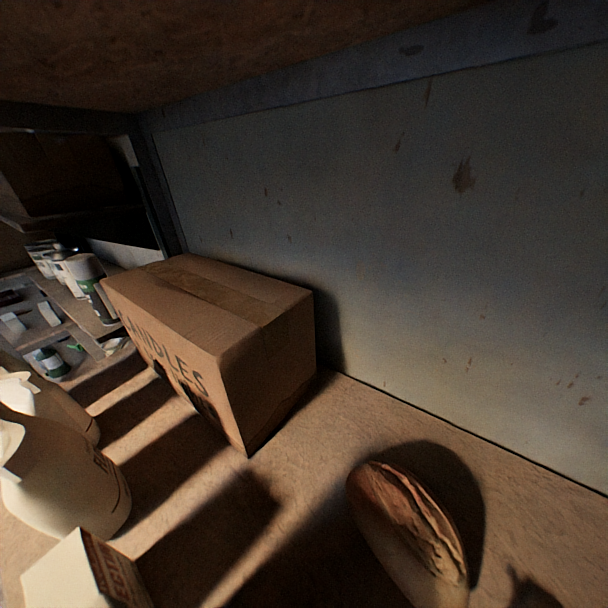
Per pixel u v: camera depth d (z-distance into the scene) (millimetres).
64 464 234
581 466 324
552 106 202
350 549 282
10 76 289
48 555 203
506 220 252
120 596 205
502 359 319
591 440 302
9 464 193
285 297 372
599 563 265
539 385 307
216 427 403
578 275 240
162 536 299
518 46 192
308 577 265
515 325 292
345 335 469
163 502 329
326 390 479
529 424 338
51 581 190
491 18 194
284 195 400
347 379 500
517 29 189
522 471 344
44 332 1281
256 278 438
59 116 428
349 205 344
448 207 276
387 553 236
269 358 337
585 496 316
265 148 380
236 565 275
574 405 295
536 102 206
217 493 336
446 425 407
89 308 766
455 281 308
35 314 1449
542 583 254
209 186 499
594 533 285
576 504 309
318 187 358
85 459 260
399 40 230
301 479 346
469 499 318
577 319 256
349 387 483
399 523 242
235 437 354
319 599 251
